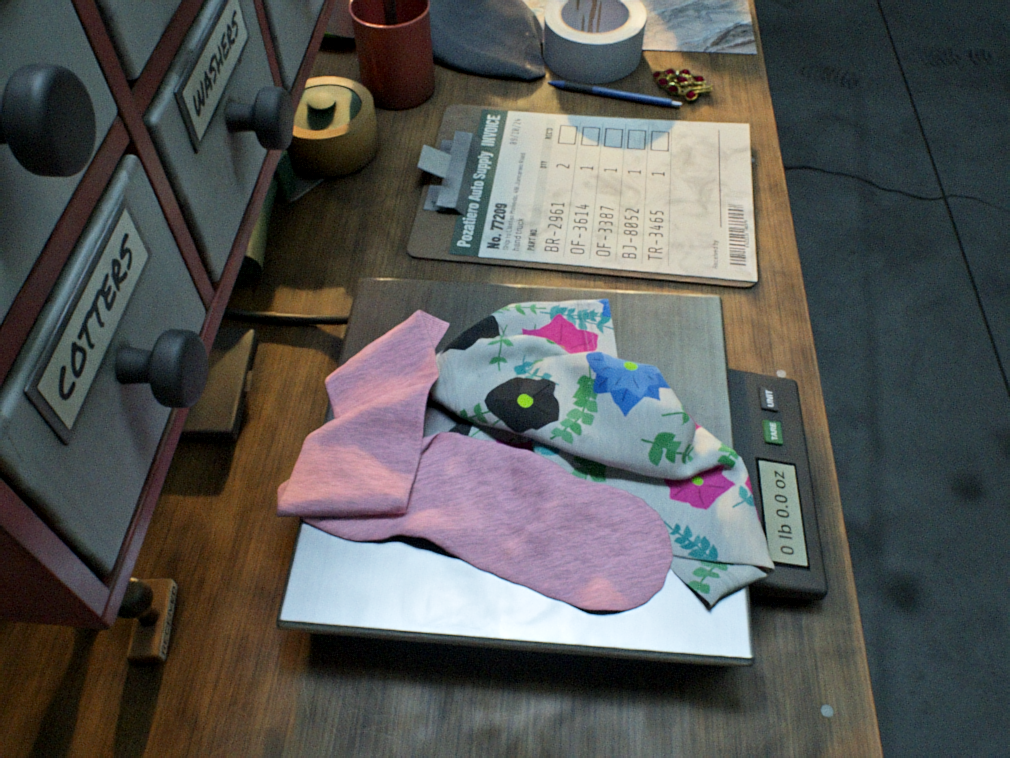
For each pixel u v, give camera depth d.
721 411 0.623
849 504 1.627
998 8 2.630
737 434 0.632
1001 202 2.113
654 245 0.788
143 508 0.348
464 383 0.617
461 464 0.592
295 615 0.537
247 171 0.442
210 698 0.556
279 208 0.832
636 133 0.883
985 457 1.682
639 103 0.920
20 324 0.264
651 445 0.570
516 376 0.614
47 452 0.278
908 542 1.578
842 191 2.145
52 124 0.223
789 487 0.612
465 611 0.537
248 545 0.621
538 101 0.925
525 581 0.546
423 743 0.538
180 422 0.379
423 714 0.548
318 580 0.551
